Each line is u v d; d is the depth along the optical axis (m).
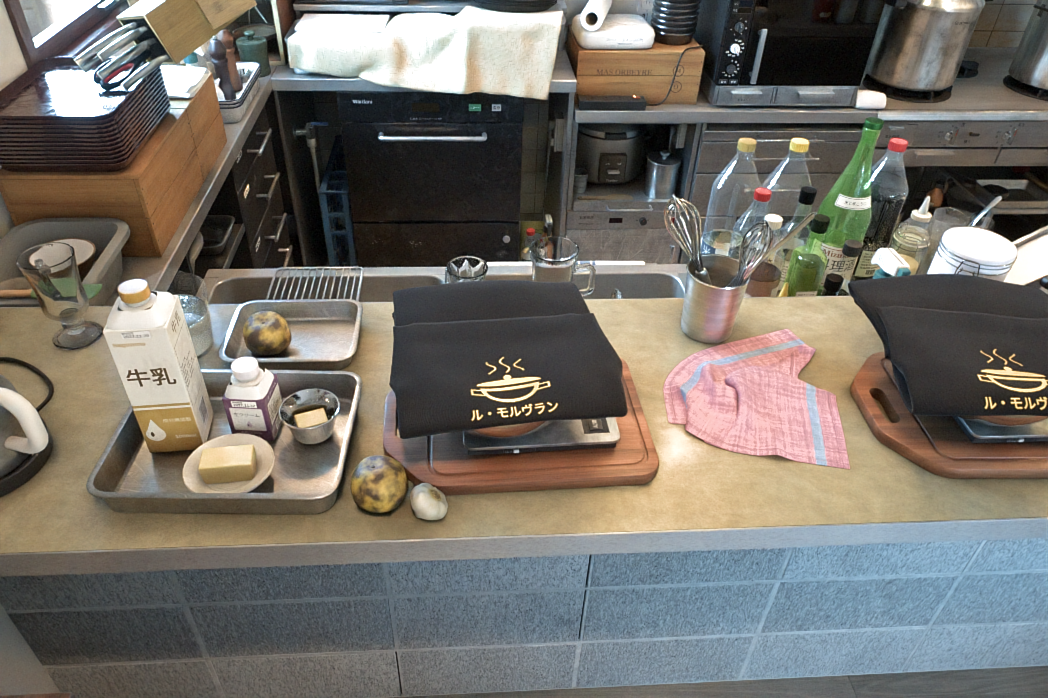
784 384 1.138
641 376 1.164
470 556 0.939
